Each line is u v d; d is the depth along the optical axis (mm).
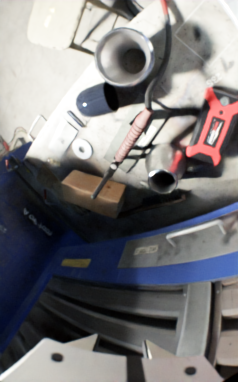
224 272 182
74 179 533
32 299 462
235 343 91
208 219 293
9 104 1743
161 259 295
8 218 631
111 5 851
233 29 203
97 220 713
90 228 777
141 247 368
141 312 234
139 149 435
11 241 592
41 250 670
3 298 440
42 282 536
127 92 372
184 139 382
